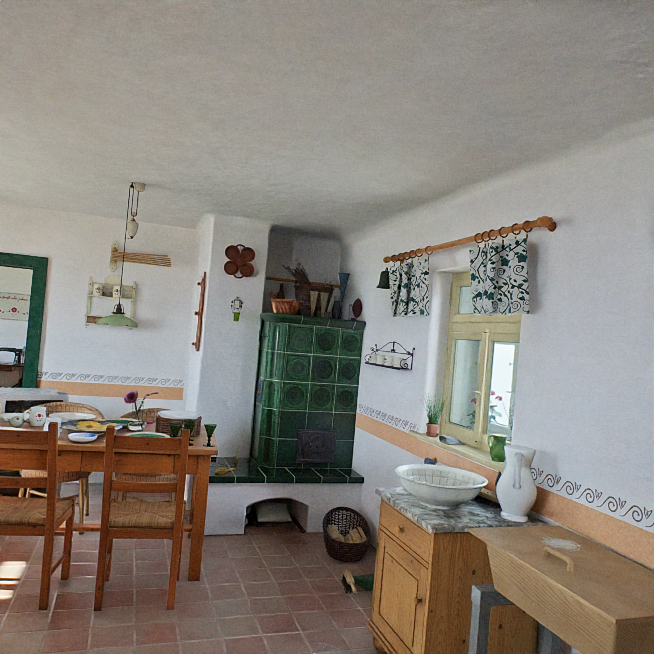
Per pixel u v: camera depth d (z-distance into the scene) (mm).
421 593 2383
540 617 1937
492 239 2935
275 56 1920
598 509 2268
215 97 2305
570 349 2488
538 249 2746
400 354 4058
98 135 2911
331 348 4663
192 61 2009
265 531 4315
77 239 5139
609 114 2146
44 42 1963
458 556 2369
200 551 3372
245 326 4782
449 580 2357
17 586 3117
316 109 2338
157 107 2465
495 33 1668
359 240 5002
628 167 2273
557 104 2099
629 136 2258
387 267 4163
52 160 3460
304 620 3016
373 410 4415
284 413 4536
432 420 3544
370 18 1646
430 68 1911
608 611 1602
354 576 3628
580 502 2359
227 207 4364
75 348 5147
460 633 2377
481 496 2741
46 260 5036
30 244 5021
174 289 5410
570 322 2502
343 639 2858
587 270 2434
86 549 3693
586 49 1711
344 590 3418
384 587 2714
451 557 2359
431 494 2491
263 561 3749
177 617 2933
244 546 3978
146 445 2849
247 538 4136
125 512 3098
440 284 3709
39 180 4010
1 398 4215
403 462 3873
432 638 2336
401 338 4065
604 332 2317
